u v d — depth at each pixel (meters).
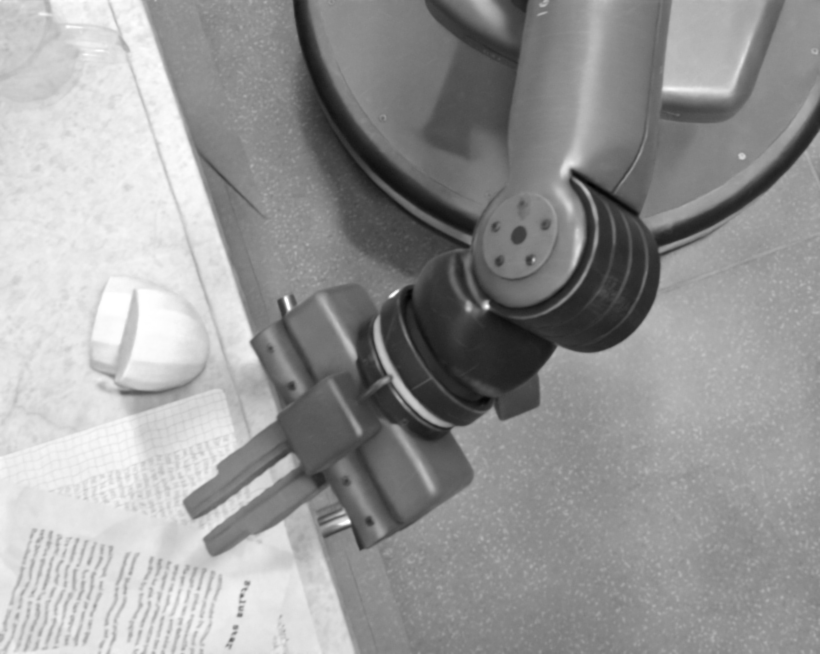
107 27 1.095
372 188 1.952
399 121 1.711
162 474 1.031
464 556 1.862
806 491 1.875
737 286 1.925
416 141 1.707
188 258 1.061
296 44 1.990
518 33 1.402
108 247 1.063
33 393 1.044
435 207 1.698
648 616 1.848
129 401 1.042
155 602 1.014
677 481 1.878
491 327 0.782
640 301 0.783
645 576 1.857
